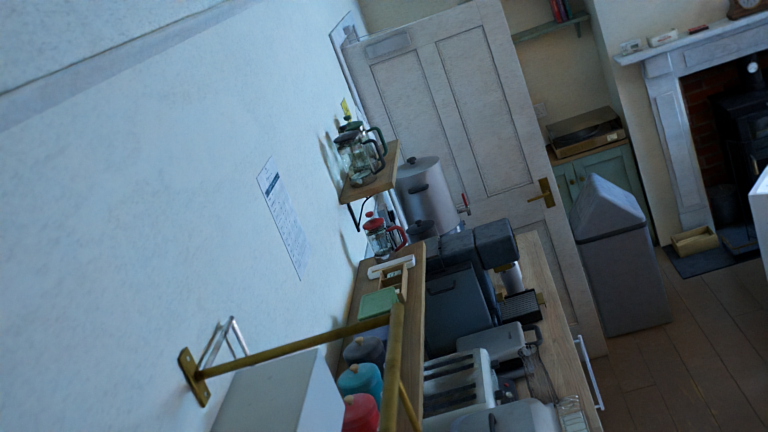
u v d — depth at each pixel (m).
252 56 2.380
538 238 3.825
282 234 2.110
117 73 1.448
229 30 2.236
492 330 2.909
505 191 4.109
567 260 4.221
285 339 1.885
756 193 3.781
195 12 2.001
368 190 2.865
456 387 2.483
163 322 1.338
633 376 4.151
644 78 4.925
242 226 1.845
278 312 1.897
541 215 4.142
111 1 1.539
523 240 3.864
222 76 2.048
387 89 3.948
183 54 1.826
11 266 1.003
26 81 1.167
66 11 1.352
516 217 4.145
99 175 1.286
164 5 1.807
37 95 1.142
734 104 4.922
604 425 3.875
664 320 4.460
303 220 2.355
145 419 1.191
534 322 3.116
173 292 1.407
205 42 2.003
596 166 5.179
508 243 2.997
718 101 5.073
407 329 2.268
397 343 1.217
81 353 1.088
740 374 3.874
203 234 1.614
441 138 4.026
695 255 5.051
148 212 1.411
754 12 4.693
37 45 1.228
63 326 1.068
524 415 2.128
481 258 3.023
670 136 5.029
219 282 1.616
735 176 5.239
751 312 4.308
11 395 0.930
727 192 5.201
